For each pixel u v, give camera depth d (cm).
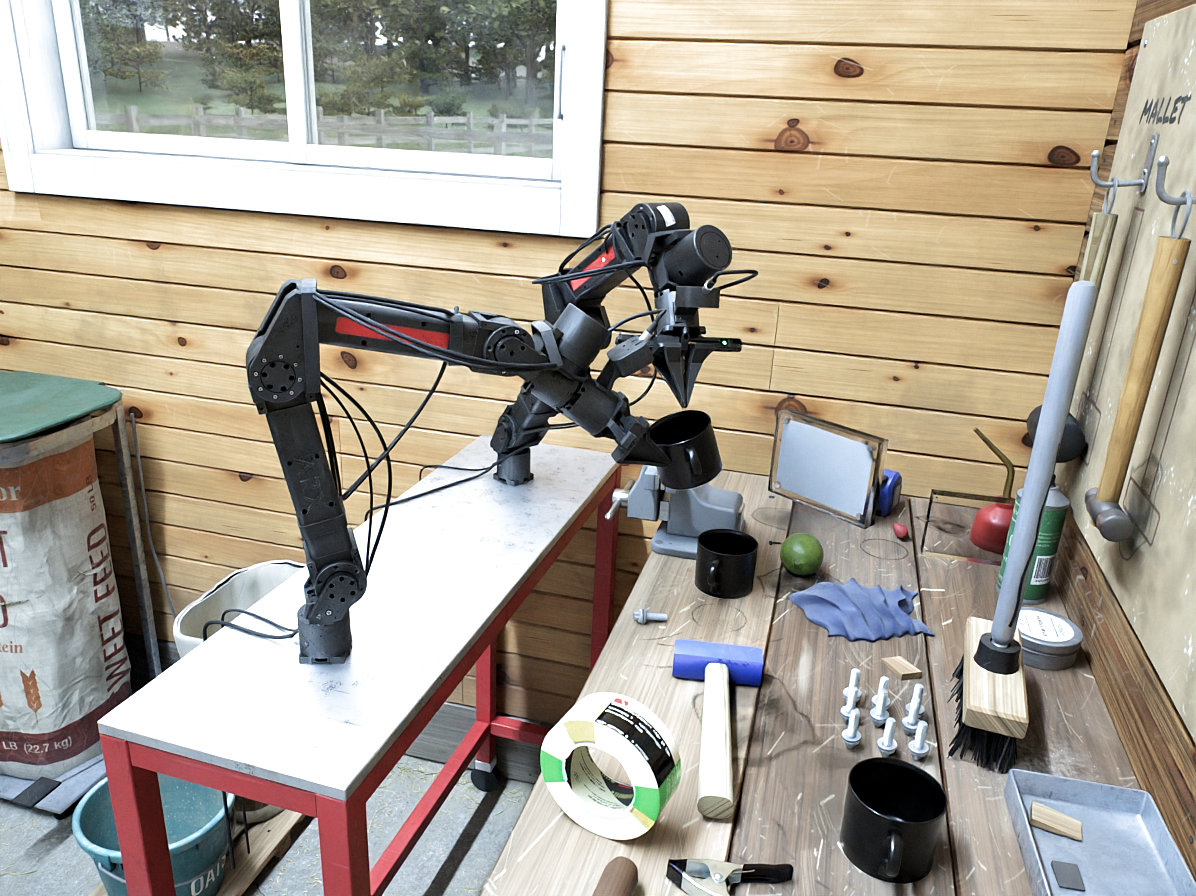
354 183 177.6
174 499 219.0
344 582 104.3
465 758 195.9
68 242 202.7
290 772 90.5
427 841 200.4
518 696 210.5
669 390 176.1
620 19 156.4
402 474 199.0
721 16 152.0
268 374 92.9
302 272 189.2
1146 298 93.4
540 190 168.1
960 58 144.6
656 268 118.8
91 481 198.8
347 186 178.2
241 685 103.6
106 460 220.7
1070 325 86.3
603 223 168.8
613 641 114.9
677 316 116.2
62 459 189.8
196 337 201.8
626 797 84.8
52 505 190.1
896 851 75.4
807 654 114.1
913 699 98.4
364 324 89.0
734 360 170.6
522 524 147.3
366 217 179.3
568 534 151.6
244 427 206.3
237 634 113.4
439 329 99.5
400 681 105.7
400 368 190.5
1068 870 81.3
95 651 205.8
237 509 214.7
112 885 166.5
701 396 174.7
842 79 150.2
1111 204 115.0
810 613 122.7
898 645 117.1
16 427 176.0
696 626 119.2
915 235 155.0
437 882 190.0
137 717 97.4
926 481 168.4
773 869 78.8
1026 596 128.3
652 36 155.9
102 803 176.3
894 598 126.1
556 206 168.3
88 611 202.4
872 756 96.1
